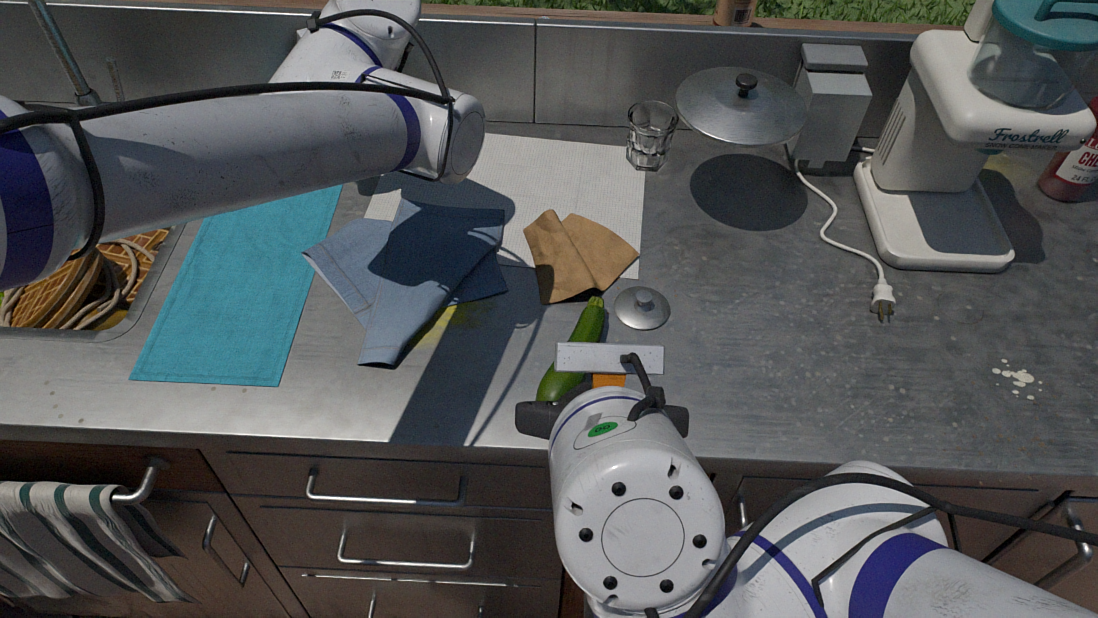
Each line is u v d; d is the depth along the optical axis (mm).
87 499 961
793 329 1034
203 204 536
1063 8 867
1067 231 1170
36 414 923
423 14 1183
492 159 1247
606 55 1207
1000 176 1251
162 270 1076
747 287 1082
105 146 458
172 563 1289
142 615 1525
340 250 1096
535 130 1302
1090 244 1153
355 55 850
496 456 924
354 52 850
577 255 1049
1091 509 1002
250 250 1104
